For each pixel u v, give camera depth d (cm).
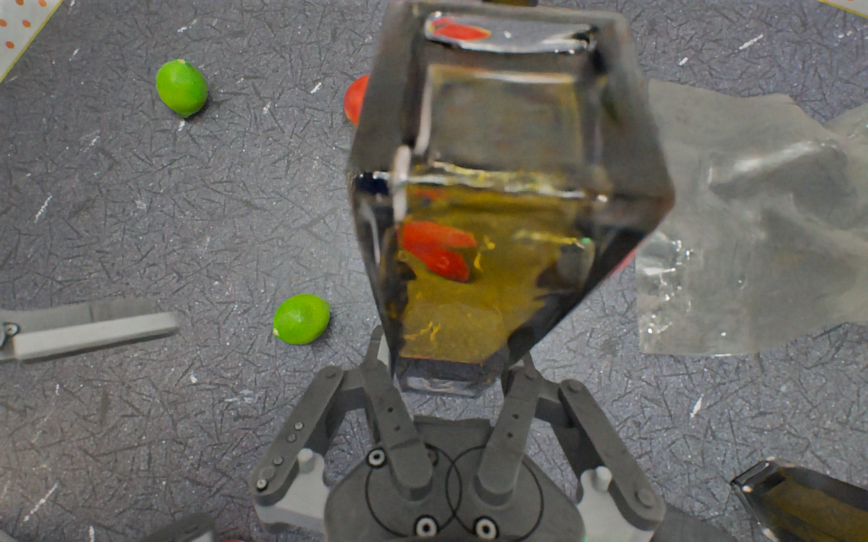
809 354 40.5
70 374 42.7
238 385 41.9
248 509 39.5
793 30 47.6
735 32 47.8
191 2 51.4
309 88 48.4
